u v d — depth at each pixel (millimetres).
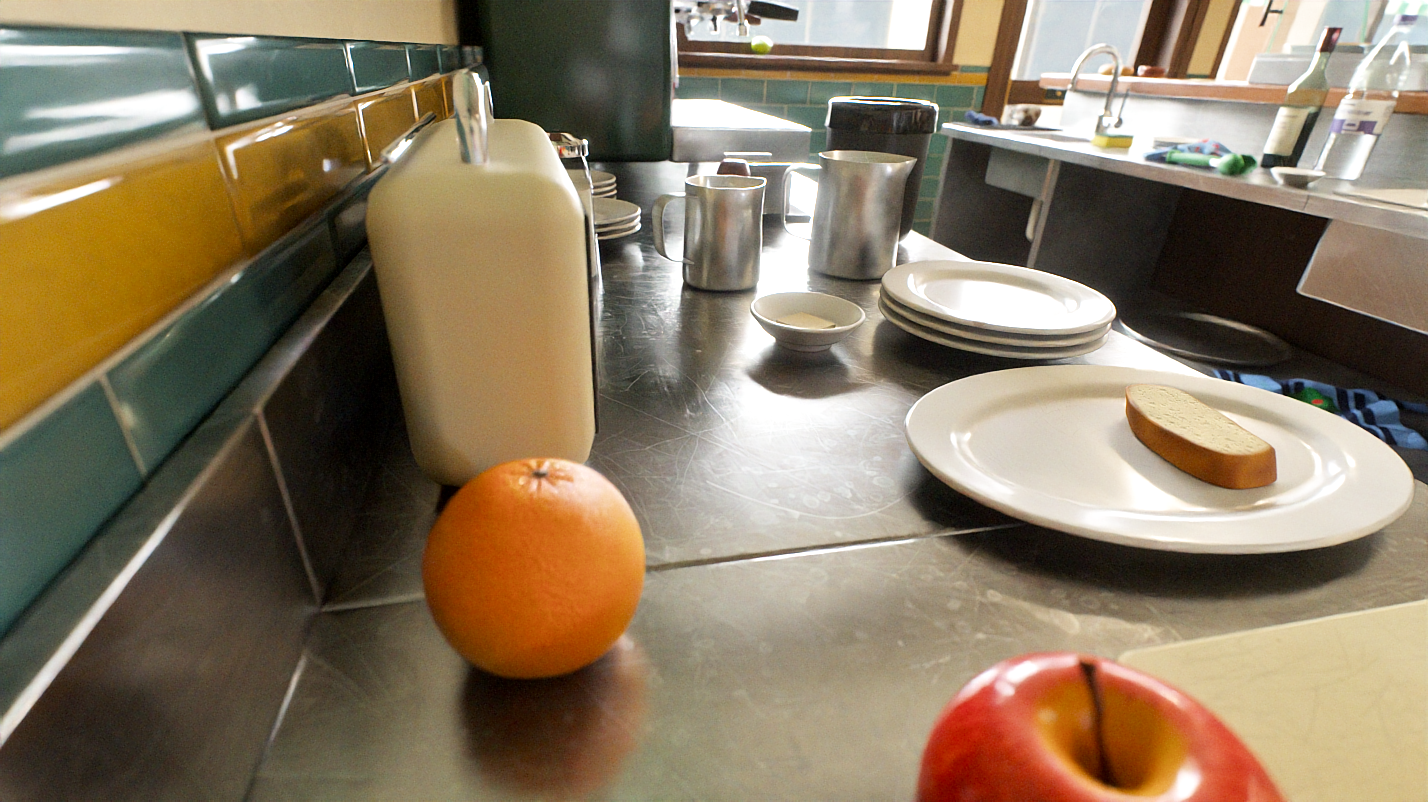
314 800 195
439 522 217
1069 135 2249
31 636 133
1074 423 398
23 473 144
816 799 200
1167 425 367
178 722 165
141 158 197
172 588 167
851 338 534
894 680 240
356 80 416
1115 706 156
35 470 147
